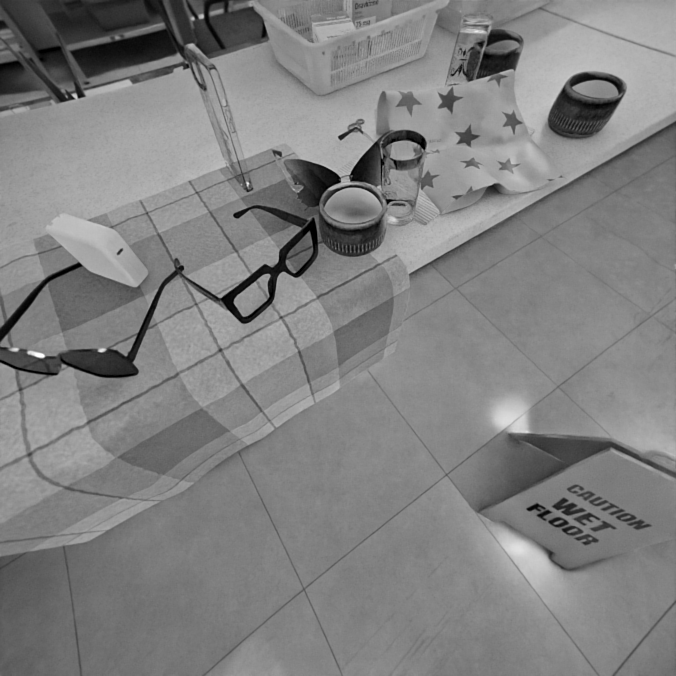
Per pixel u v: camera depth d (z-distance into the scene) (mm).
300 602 1073
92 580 1120
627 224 1836
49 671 1028
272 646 1027
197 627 1053
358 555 1129
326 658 1011
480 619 1046
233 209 512
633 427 1315
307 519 1183
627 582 1089
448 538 1146
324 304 423
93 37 2565
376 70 697
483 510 1154
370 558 1124
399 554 1127
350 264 454
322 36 656
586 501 860
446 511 1186
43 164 579
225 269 455
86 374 383
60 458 342
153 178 559
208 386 383
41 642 1057
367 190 454
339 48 609
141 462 399
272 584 1097
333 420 1353
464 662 1003
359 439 1314
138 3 2588
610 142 574
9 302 435
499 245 1788
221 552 1143
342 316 435
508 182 525
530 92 657
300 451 1297
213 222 500
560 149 570
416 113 565
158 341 401
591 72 571
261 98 674
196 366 381
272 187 536
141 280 440
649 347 1478
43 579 1128
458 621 1044
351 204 483
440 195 500
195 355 386
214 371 384
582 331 1524
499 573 1099
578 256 1738
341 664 1005
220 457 537
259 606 1071
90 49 2959
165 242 482
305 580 1099
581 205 1919
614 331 1520
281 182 541
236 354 391
